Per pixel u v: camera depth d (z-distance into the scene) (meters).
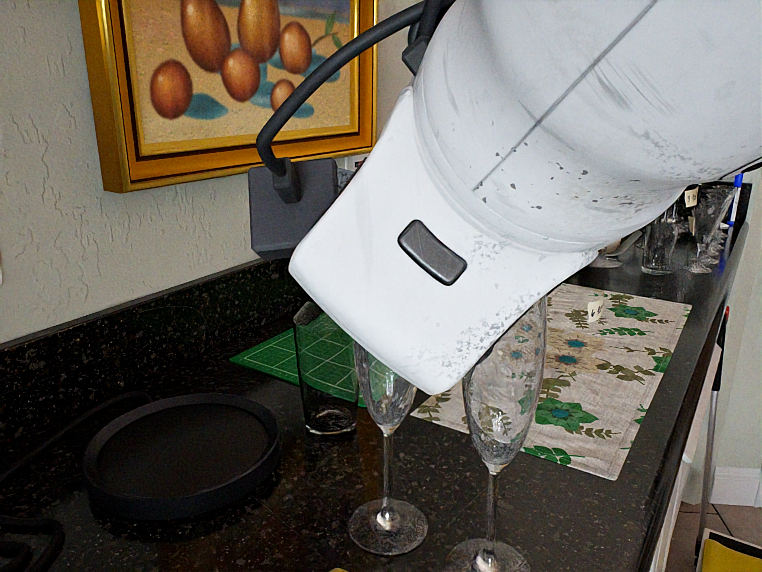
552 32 0.113
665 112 0.110
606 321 0.922
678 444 0.621
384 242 0.176
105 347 0.686
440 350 0.176
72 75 0.622
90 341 0.669
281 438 0.621
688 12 0.093
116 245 0.698
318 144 0.922
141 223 0.721
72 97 0.626
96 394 0.687
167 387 0.725
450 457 0.589
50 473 0.565
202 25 0.716
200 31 0.716
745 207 1.579
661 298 1.023
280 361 0.786
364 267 0.176
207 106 0.746
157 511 0.499
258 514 0.511
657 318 0.933
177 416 0.631
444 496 0.533
